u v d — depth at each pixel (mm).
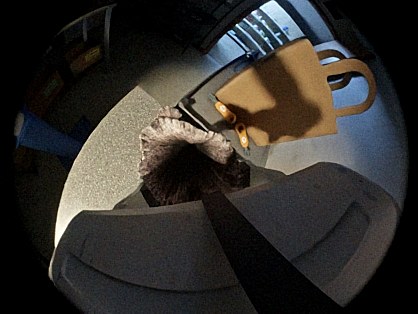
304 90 196
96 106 651
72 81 304
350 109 123
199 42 1233
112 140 163
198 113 336
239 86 297
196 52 1364
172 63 1130
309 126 272
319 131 256
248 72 244
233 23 770
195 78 1327
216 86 389
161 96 1064
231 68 464
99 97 658
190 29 992
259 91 281
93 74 545
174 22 867
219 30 950
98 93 642
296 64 153
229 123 390
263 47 2112
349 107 122
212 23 801
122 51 700
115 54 653
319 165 50
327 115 198
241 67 436
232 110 397
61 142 252
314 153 351
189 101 320
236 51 2108
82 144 544
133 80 865
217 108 366
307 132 293
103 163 151
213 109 371
